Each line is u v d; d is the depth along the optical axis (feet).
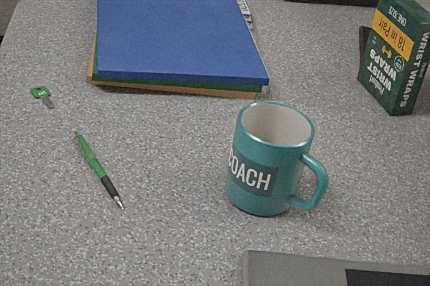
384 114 3.113
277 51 3.445
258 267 2.121
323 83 3.253
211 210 2.388
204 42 3.144
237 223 2.354
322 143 2.836
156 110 2.840
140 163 2.537
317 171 2.236
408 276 2.180
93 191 2.366
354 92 3.233
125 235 2.217
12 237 2.114
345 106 3.112
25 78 2.884
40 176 2.382
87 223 2.231
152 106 2.859
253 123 2.445
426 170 2.796
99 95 2.864
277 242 2.306
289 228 2.373
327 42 3.630
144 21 3.229
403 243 2.394
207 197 2.441
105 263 2.099
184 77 2.894
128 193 2.389
